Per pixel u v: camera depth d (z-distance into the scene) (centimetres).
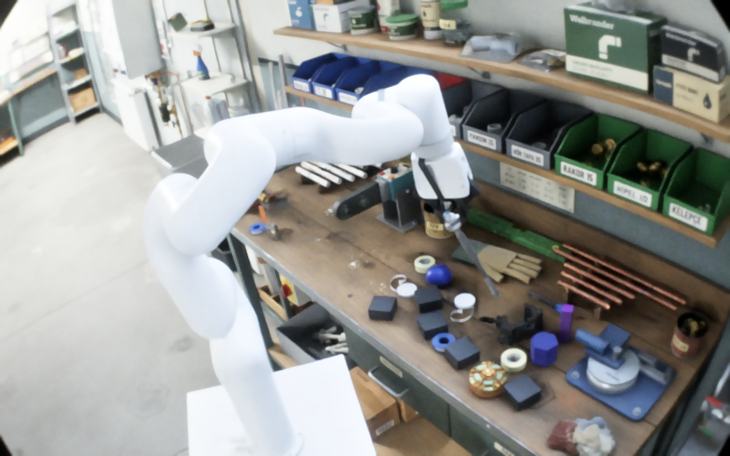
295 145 85.2
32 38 611.4
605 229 144.6
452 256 159.2
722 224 97.5
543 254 155.1
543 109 137.8
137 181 476.5
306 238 180.9
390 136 87.0
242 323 100.3
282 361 237.7
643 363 112.2
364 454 108.8
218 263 99.6
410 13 168.7
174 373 266.2
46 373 273.7
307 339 246.9
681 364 111.3
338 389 125.1
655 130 118.4
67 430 235.8
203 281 87.2
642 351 112.2
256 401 100.4
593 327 128.0
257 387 98.9
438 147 98.9
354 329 146.1
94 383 264.7
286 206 200.8
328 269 164.9
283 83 245.6
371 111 92.1
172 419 240.0
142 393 256.1
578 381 113.9
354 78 185.8
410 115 88.6
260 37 254.4
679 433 145.0
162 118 388.0
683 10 95.2
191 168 334.1
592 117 127.0
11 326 315.8
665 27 89.9
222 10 270.7
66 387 263.2
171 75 383.3
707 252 118.2
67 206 460.6
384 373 148.7
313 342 244.8
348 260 167.3
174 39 347.9
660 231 129.1
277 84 261.0
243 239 190.1
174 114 393.1
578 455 98.9
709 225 94.5
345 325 155.7
